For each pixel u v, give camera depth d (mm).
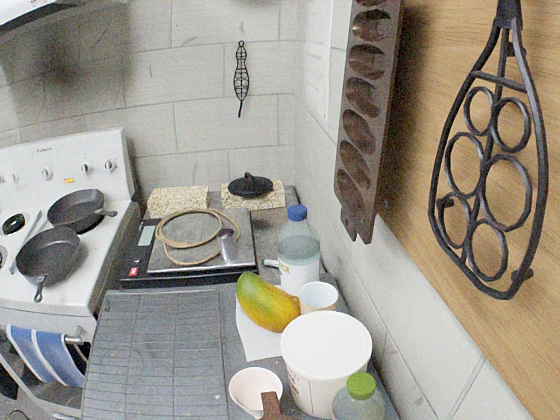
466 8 252
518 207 225
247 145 1291
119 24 921
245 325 654
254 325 658
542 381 193
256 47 1151
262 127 1283
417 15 329
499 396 264
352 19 395
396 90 397
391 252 501
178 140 1186
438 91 312
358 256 658
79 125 999
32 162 839
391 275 507
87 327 602
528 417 221
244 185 1169
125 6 902
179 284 779
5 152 765
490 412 274
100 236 826
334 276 872
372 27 380
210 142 1235
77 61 900
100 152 956
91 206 939
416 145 364
